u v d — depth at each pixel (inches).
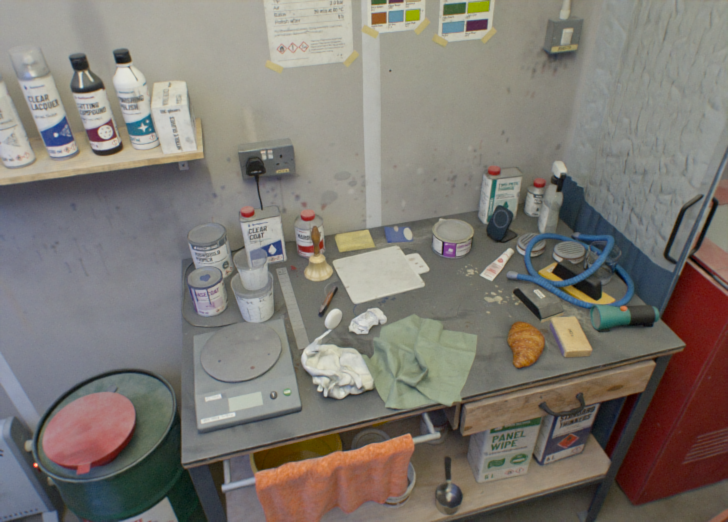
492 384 49.26
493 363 51.20
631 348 52.33
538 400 52.04
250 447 44.74
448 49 58.20
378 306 57.69
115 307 66.58
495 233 66.12
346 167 63.40
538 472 67.14
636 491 73.98
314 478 44.73
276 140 59.03
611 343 52.89
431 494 65.19
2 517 73.36
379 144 62.70
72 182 56.25
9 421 67.16
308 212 62.74
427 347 51.19
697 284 57.39
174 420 61.47
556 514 75.65
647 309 53.40
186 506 67.32
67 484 56.58
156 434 60.33
